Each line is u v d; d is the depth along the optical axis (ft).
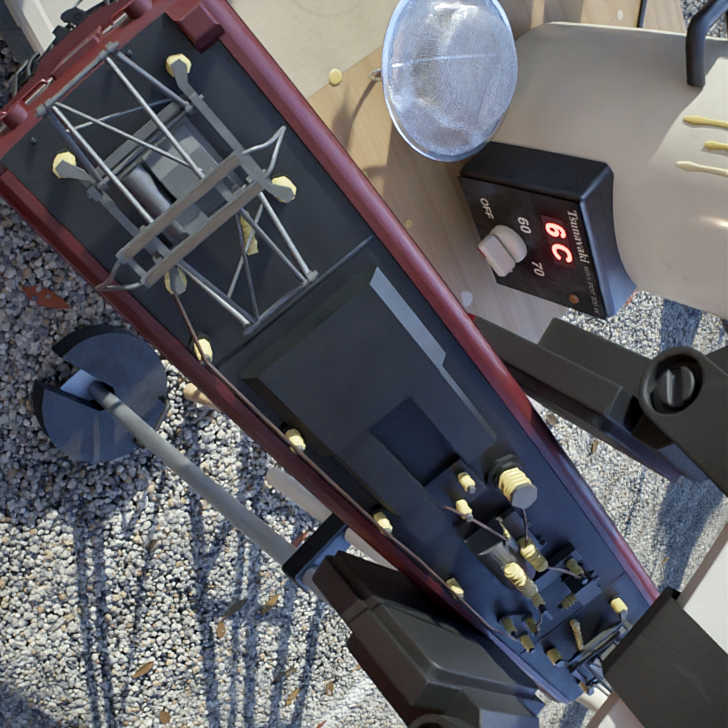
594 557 0.470
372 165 1.582
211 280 0.314
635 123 1.387
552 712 9.622
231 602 5.027
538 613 0.479
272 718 5.749
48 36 2.359
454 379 0.373
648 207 1.404
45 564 4.002
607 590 0.492
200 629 4.897
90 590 4.243
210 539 4.706
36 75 0.333
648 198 1.396
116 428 3.841
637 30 1.531
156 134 0.264
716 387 0.325
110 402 3.649
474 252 1.876
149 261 0.303
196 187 0.230
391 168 1.617
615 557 0.477
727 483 0.302
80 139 0.231
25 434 3.745
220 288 0.317
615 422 0.363
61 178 0.277
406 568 0.428
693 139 1.298
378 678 0.427
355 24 1.432
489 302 1.976
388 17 1.476
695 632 0.235
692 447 0.322
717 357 0.350
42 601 4.077
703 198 1.302
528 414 0.403
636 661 0.248
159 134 0.264
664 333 7.897
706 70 1.312
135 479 4.212
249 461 4.730
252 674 5.402
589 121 1.463
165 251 0.237
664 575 10.570
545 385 0.400
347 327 0.328
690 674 0.228
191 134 0.271
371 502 0.393
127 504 4.245
